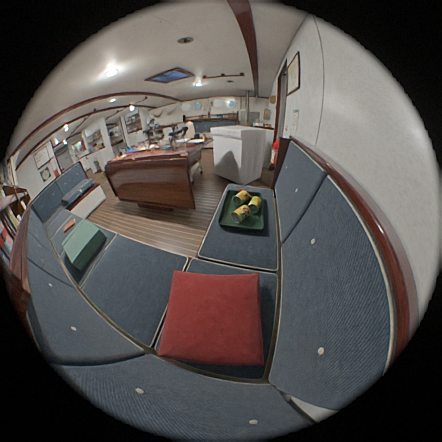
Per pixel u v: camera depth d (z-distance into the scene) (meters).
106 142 3.014
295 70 0.514
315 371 0.108
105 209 1.789
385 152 0.114
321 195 0.370
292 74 0.607
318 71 0.260
